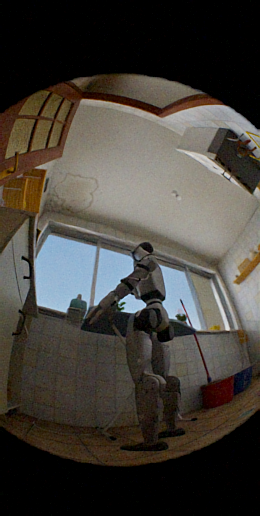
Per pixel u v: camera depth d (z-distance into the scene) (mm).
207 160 832
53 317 1234
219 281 2731
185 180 1913
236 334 1869
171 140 1487
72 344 1140
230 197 1994
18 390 645
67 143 1509
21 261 585
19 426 254
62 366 983
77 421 681
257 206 1988
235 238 2578
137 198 2161
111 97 746
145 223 2458
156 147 1592
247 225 2304
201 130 736
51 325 1179
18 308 644
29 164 721
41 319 1176
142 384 479
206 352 1490
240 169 648
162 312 759
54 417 642
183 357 1372
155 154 1670
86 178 1924
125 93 911
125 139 1524
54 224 2143
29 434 211
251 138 290
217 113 317
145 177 1927
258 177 637
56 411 690
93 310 739
